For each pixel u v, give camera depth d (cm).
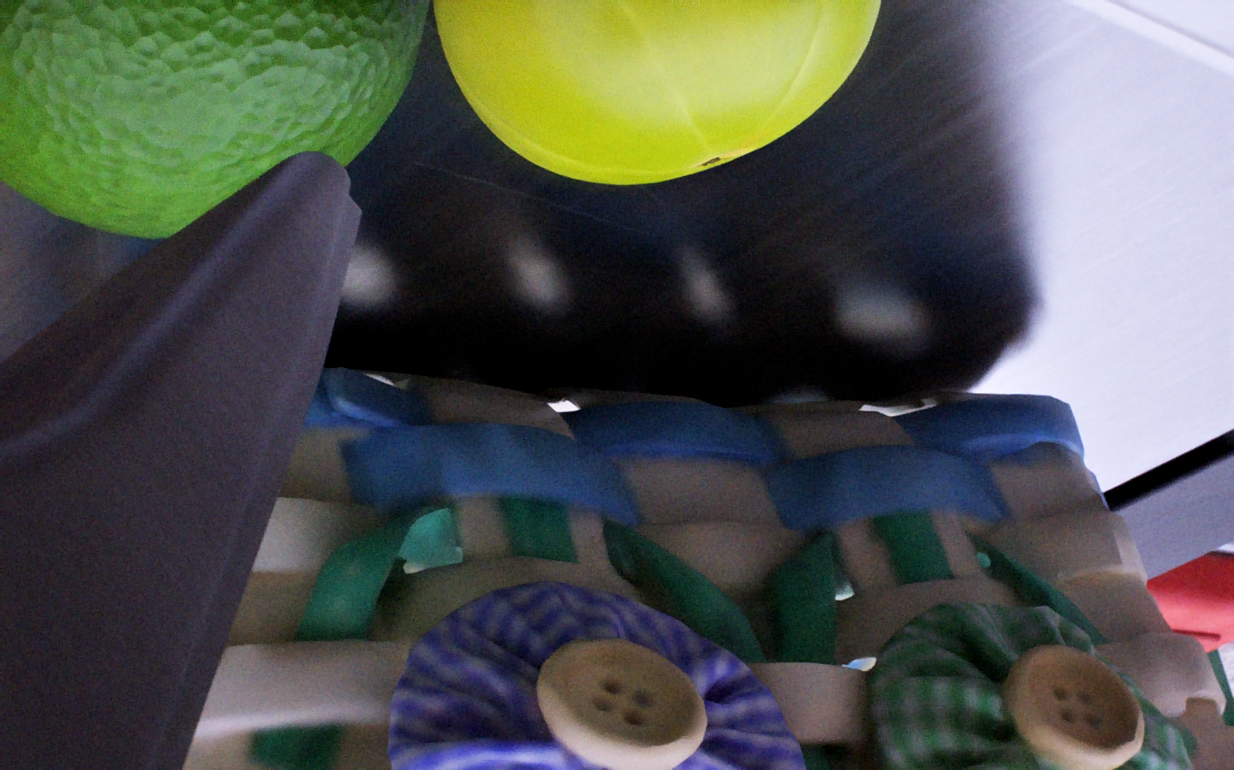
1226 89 27.2
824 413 31.5
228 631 6.3
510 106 19.0
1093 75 26.4
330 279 8.2
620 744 23.7
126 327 7.1
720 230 28.4
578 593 26.3
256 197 8.2
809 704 26.9
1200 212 30.3
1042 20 25.0
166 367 6.7
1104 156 28.3
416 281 28.1
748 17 18.3
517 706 24.5
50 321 27.3
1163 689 29.7
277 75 19.9
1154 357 34.8
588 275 28.8
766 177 27.3
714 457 29.9
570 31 18.2
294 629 25.6
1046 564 31.1
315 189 8.4
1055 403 33.2
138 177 20.3
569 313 29.7
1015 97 26.6
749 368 32.4
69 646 5.5
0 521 5.5
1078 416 36.5
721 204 27.7
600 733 23.7
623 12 18.1
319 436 27.3
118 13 19.3
